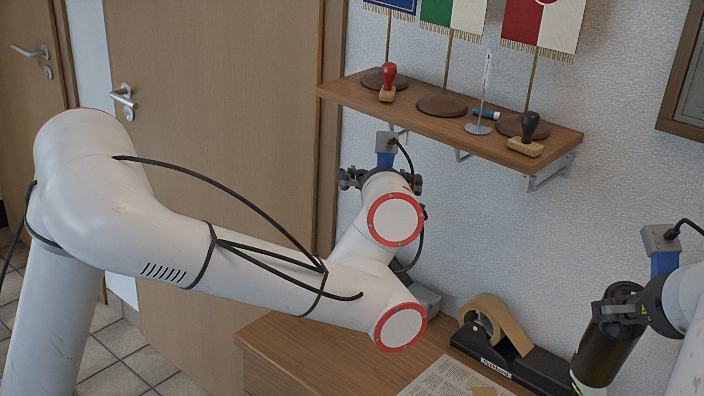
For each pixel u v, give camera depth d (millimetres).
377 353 1423
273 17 1571
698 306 632
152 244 694
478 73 1298
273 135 1713
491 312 1364
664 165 1121
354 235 974
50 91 2474
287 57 1584
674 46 1050
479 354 1406
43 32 2356
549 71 1200
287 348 1422
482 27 1141
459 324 1431
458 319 1428
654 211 1159
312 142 1625
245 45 1669
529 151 1087
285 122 1666
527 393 1344
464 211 1432
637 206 1176
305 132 1630
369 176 1088
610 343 903
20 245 3190
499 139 1150
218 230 757
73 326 853
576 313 1332
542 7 1083
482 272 1455
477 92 1313
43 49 2376
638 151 1142
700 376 587
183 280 730
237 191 1900
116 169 712
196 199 2057
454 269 1505
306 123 1617
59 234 697
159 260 702
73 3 2220
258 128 1744
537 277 1364
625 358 937
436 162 1438
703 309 620
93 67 2273
